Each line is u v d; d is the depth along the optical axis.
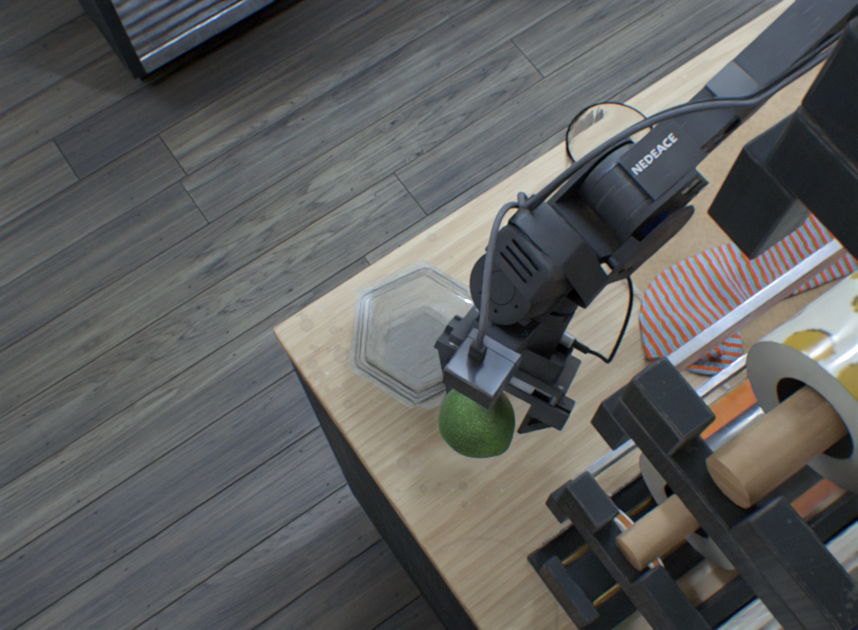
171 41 2.111
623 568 0.604
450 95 2.211
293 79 2.236
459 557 0.966
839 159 0.203
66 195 2.151
